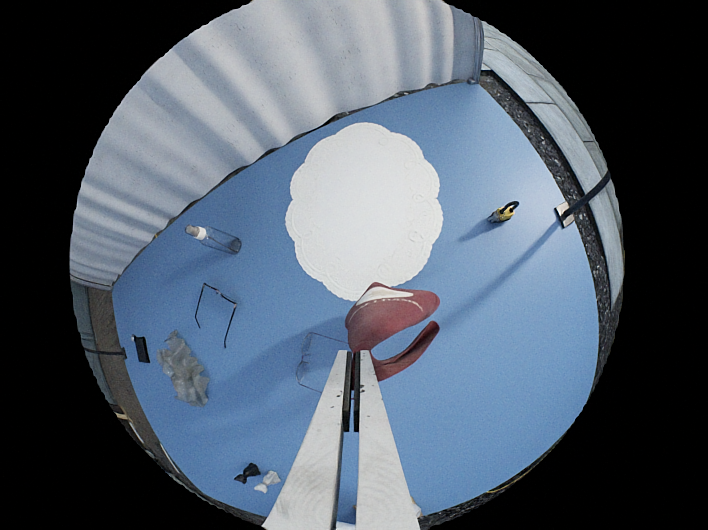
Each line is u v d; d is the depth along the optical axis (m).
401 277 0.533
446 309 0.502
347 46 0.397
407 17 0.312
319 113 0.601
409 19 0.320
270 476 0.483
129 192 0.486
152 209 0.632
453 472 0.413
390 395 0.496
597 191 0.258
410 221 0.548
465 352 0.476
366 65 0.469
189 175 0.595
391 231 0.554
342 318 0.548
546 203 0.473
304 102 0.538
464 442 0.430
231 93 0.414
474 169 0.531
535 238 0.472
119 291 0.796
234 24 0.218
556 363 0.404
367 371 0.085
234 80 0.379
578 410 0.304
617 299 0.788
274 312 0.586
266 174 0.657
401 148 0.580
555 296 0.437
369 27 0.346
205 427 0.584
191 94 0.352
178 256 0.696
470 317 0.487
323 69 0.462
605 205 0.927
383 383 0.505
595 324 0.374
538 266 0.462
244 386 0.574
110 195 0.435
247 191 0.663
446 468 0.422
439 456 0.437
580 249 0.428
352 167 0.600
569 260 0.437
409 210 0.552
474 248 0.507
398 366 0.165
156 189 0.566
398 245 0.546
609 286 0.871
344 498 0.456
